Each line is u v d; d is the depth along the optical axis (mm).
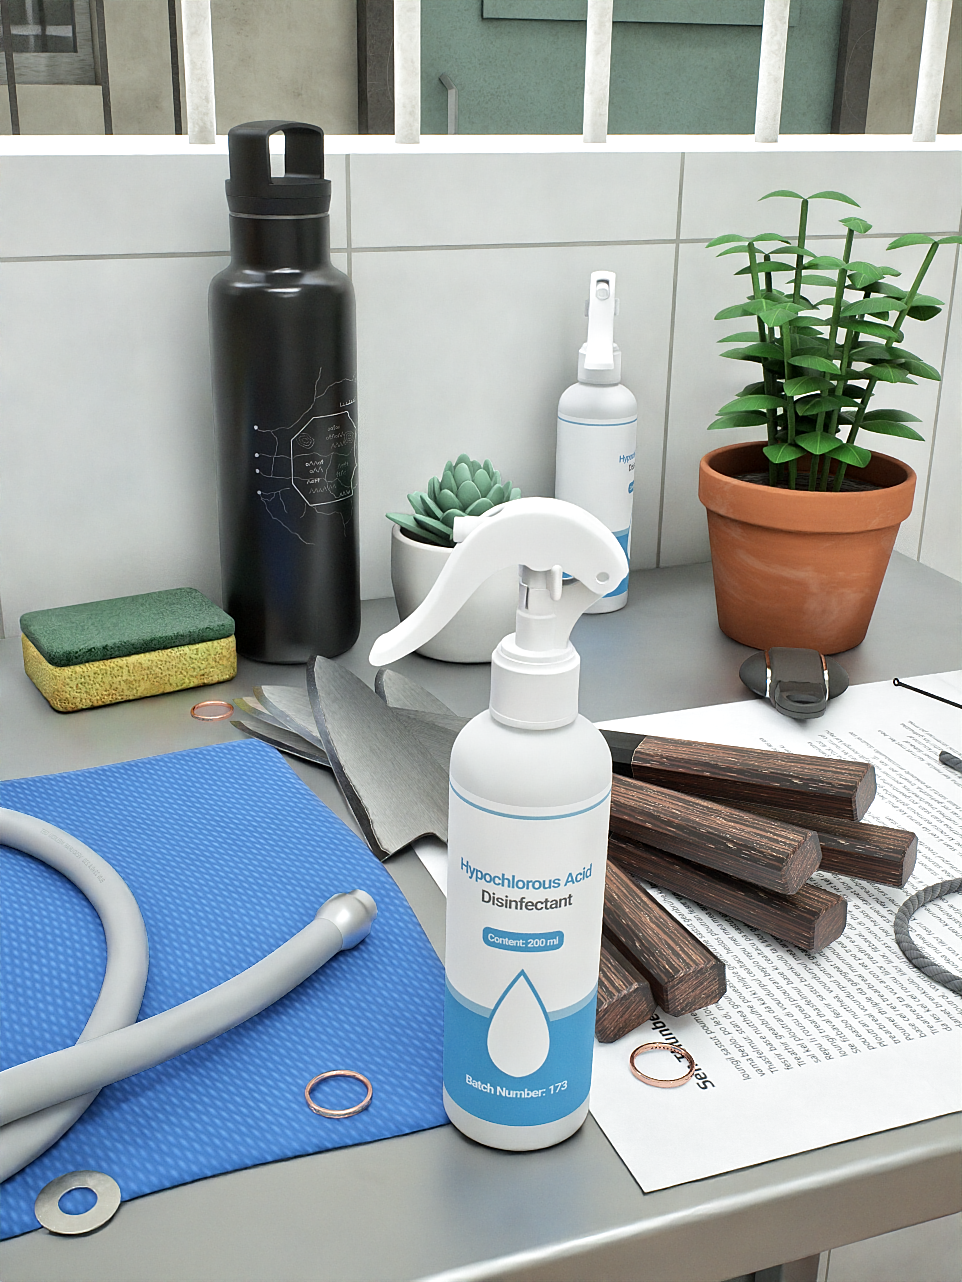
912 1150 440
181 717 719
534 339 867
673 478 932
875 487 828
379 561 881
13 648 800
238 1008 474
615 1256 408
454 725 669
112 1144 435
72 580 820
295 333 718
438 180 815
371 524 871
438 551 758
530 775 389
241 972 518
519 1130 431
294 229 713
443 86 2654
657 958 486
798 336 777
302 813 627
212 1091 458
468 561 382
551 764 391
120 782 651
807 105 2914
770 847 519
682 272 885
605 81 924
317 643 779
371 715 683
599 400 820
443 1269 393
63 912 553
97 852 595
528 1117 429
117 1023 469
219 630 748
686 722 721
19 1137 418
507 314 856
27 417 782
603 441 825
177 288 786
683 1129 445
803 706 703
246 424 736
